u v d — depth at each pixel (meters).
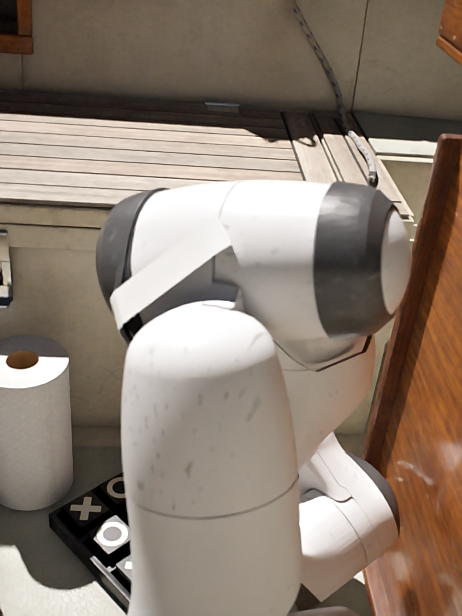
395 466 0.881
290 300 0.457
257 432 0.422
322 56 1.422
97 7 1.387
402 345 0.851
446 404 0.732
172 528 0.428
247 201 0.471
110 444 1.229
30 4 1.371
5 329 1.148
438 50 1.446
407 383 0.851
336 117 1.451
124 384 0.445
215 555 0.427
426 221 0.767
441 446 0.740
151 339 0.429
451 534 0.706
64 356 1.037
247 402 0.418
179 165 1.175
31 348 1.046
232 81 1.462
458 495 0.693
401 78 1.471
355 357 0.609
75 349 1.175
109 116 1.344
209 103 1.447
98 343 1.172
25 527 1.069
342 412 0.638
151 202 0.509
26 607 0.960
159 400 0.416
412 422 0.829
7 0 1.563
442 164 0.734
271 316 0.468
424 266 0.796
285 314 0.464
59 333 1.158
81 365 1.193
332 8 1.412
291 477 0.449
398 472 0.869
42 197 1.029
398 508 0.781
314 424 0.631
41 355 1.035
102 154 1.183
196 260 0.459
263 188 0.479
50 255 1.083
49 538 1.056
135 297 0.474
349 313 0.451
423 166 1.307
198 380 0.410
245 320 0.442
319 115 1.453
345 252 0.438
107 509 1.053
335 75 1.468
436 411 0.758
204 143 1.269
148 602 0.454
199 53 1.434
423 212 0.765
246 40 1.429
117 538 1.011
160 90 1.461
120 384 1.218
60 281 1.108
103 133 1.265
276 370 0.439
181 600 0.438
